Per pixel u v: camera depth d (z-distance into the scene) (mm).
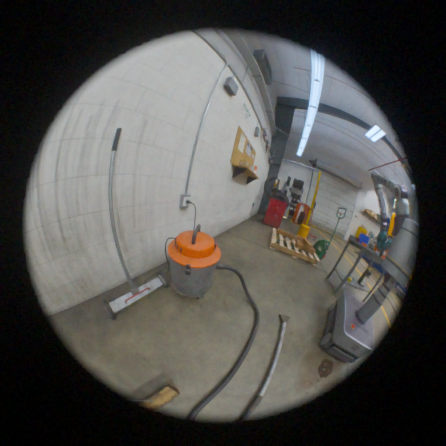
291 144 6096
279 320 601
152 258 852
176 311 583
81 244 291
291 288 961
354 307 293
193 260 577
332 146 4270
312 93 808
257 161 2474
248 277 1079
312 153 5454
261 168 3043
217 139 1003
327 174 5146
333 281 1042
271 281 1056
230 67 398
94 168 271
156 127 463
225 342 437
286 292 905
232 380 180
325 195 5610
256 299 813
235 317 631
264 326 560
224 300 769
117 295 483
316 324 481
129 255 637
